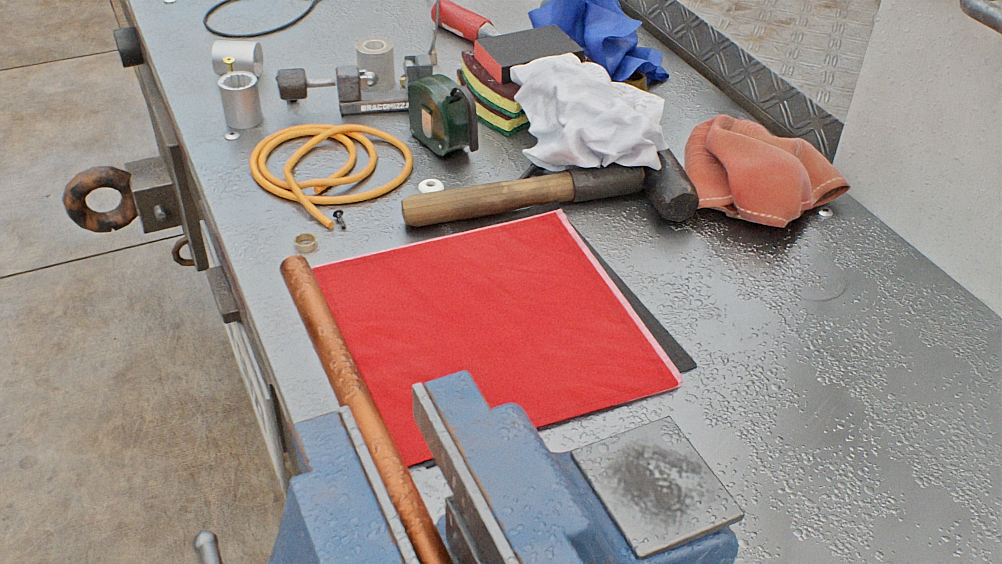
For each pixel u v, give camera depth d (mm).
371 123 1051
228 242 889
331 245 889
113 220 1416
